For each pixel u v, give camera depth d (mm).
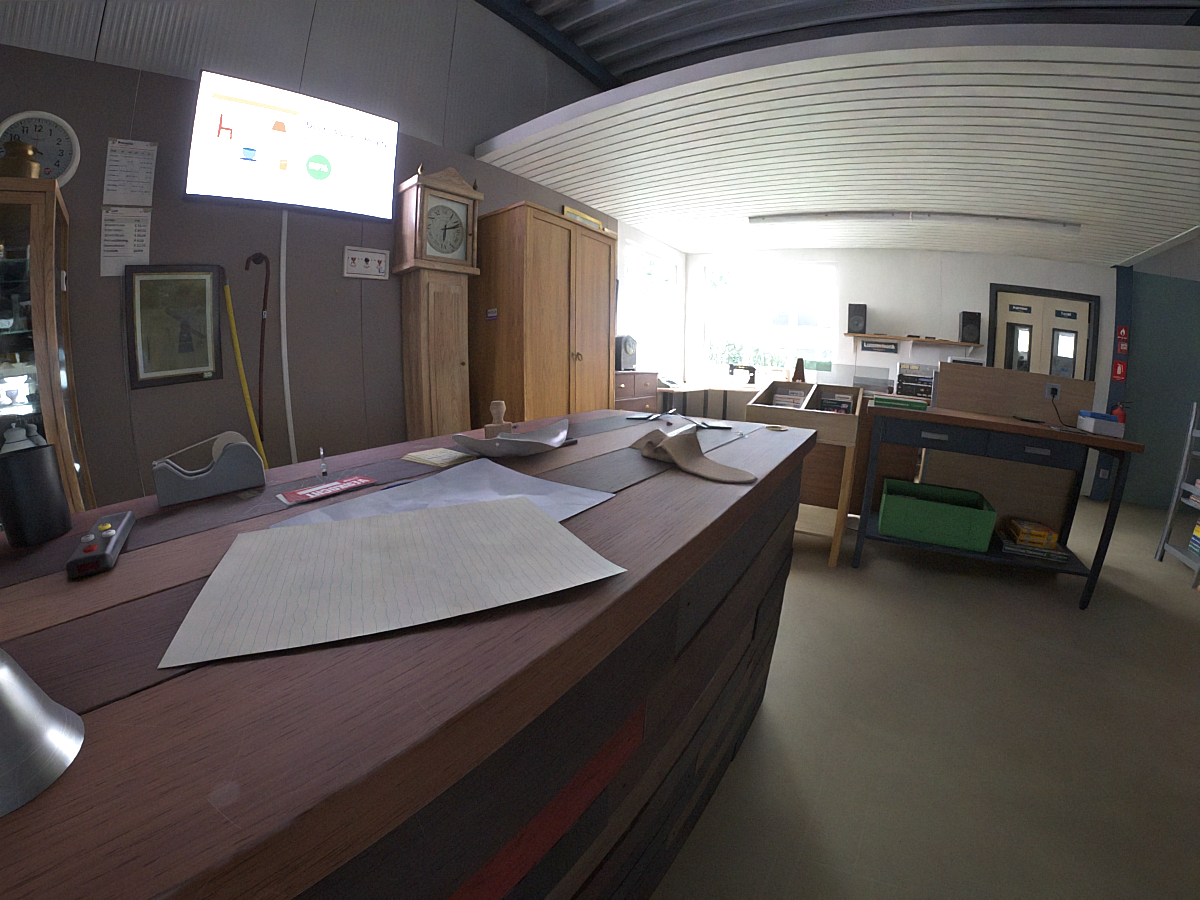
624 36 2959
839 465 2719
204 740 124
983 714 998
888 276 4038
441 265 2233
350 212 1871
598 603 266
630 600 286
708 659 576
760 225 3880
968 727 965
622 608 279
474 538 354
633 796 436
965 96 1297
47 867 51
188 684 151
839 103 1652
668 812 576
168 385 1370
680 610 444
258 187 1448
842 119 1796
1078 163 1416
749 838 770
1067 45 756
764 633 965
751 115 1924
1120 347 2605
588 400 3073
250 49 1235
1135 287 2475
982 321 3566
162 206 1163
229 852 84
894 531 2015
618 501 465
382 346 2284
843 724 1085
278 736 138
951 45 1014
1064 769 711
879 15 2084
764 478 568
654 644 386
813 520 2357
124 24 758
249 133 1324
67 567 205
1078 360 3052
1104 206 1697
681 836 715
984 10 1644
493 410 805
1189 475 2401
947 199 2453
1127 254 2201
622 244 4110
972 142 1642
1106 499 3034
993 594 1678
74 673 129
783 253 4634
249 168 1384
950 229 3017
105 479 1176
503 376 2595
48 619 159
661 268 4934
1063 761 735
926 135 1727
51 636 147
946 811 724
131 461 1269
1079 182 1579
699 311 5389
